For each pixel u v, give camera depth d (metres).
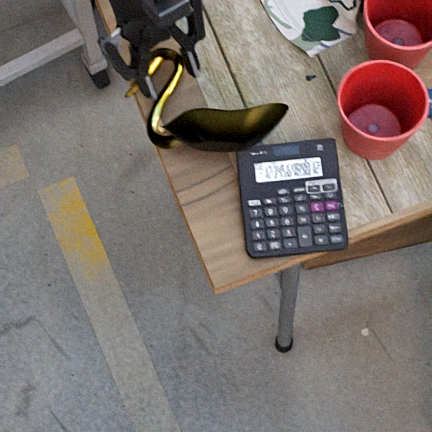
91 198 2.229
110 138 2.269
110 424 2.087
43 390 2.108
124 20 1.387
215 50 1.512
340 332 2.139
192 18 1.436
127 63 1.508
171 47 1.515
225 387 2.107
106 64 2.232
